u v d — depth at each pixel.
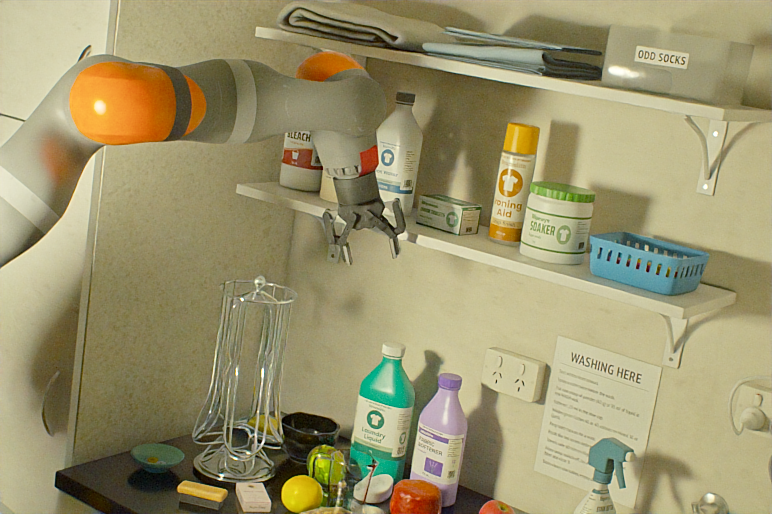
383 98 1.990
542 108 2.231
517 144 2.121
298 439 2.341
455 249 2.092
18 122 2.233
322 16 2.246
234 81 1.875
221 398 2.242
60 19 2.142
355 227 2.105
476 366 2.358
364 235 2.496
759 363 2.026
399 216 2.087
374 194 2.071
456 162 2.350
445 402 2.254
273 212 2.539
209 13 2.255
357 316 2.523
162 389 2.392
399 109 2.259
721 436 2.075
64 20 2.136
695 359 2.092
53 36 2.157
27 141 1.774
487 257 2.055
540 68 1.994
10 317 2.291
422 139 2.274
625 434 2.178
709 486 2.094
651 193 2.117
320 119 1.931
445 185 2.369
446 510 2.264
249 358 2.588
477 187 2.326
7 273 2.286
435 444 2.256
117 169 2.163
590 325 2.206
